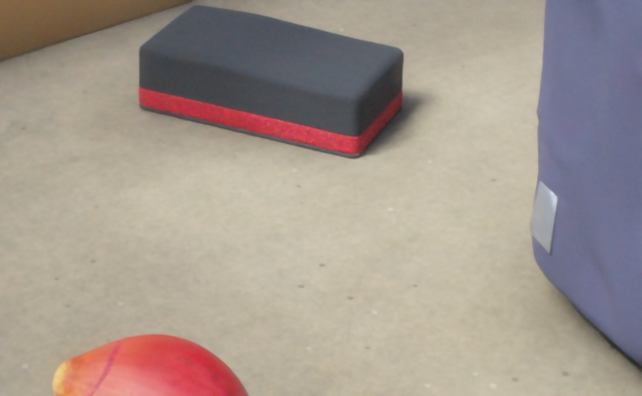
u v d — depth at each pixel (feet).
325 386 2.201
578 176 2.146
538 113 2.209
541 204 2.256
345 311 2.364
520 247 2.535
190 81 2.843
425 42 3.217
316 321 2.340
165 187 2.674
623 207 2.060
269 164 2.753
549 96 2.184
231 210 2.613
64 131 2.841
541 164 2.246
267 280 2.432
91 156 2.762
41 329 2.302
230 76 2.800
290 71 2.776
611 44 1.992
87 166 2.731
